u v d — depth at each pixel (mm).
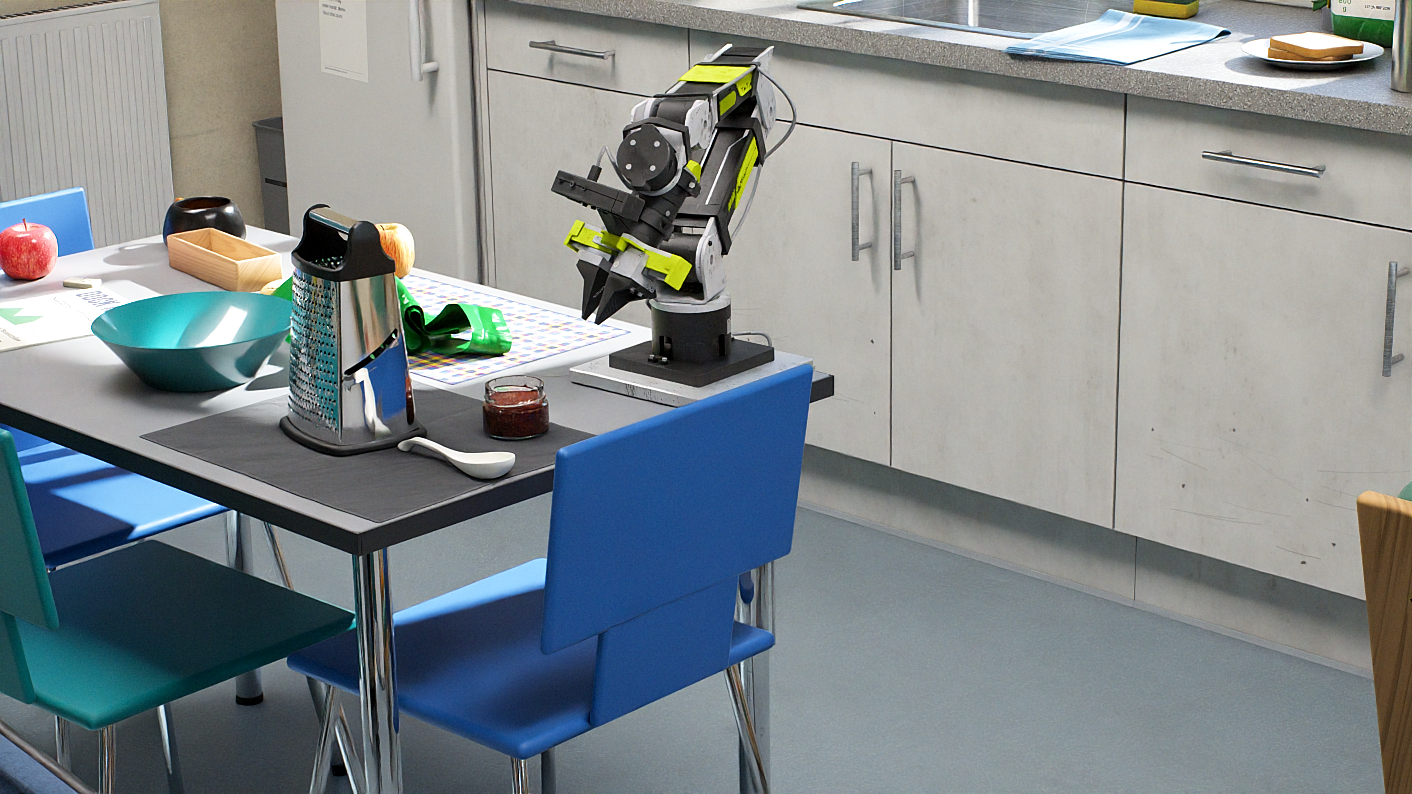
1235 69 4075
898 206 4489
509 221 5253
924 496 4742
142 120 5639
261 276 3652
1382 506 2117
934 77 4426
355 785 3349
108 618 3291
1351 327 3980
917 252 4538
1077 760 3916
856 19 4555
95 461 3859
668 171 3023
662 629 3015
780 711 4098
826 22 4532
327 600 4562
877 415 4687
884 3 4794
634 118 3076
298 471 2935
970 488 4574
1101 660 4261
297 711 4130
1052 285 4353
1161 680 4183
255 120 5912
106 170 5600
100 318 3284
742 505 3046
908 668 4245
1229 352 4142
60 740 3579
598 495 2846
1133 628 4383
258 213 5967
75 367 3330
